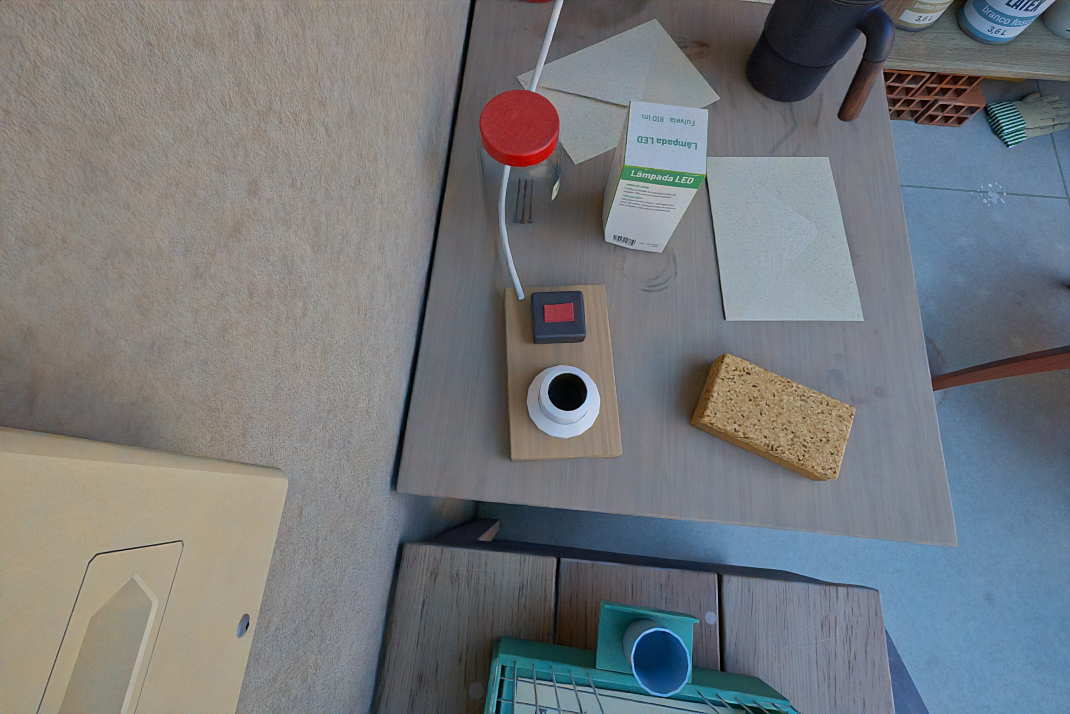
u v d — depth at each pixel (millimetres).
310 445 240
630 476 392
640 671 352
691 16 540
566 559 429
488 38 526
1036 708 1096
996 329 1364
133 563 75
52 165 104
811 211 466
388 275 338
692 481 392
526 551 484
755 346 427
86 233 113
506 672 376
